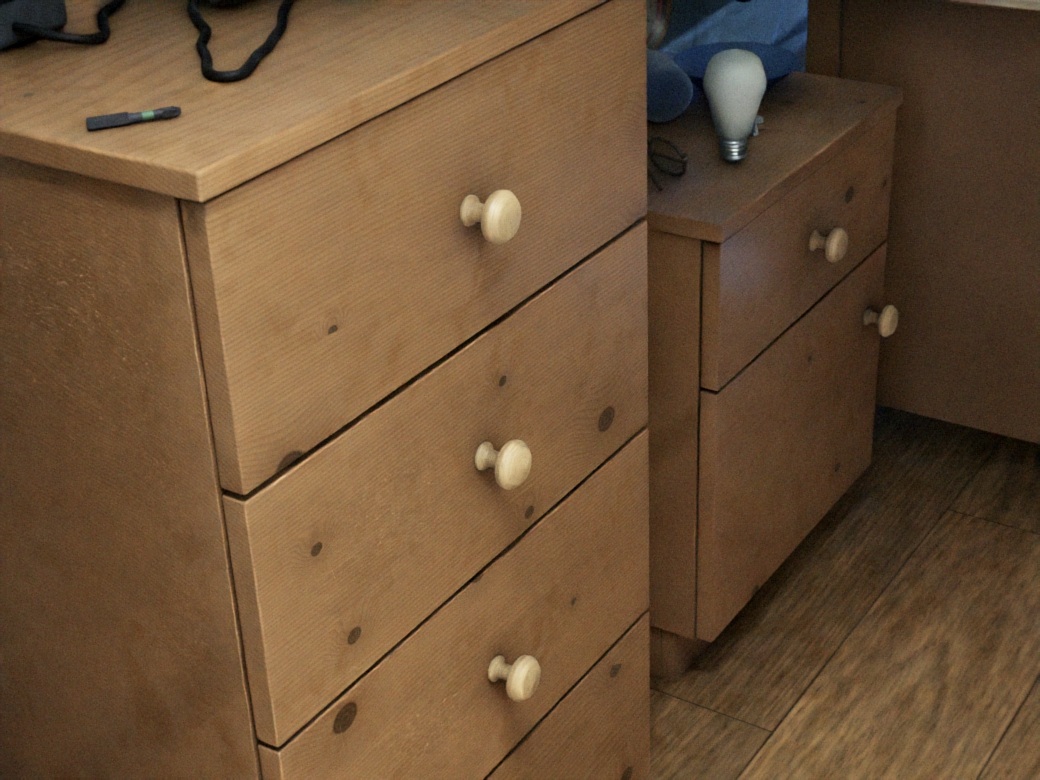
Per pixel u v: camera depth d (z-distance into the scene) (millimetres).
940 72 1888
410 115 1004
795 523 1822
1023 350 1974
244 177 888
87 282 949
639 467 1376
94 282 946
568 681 1357
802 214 1637
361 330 1013
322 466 1012
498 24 1059
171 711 1085
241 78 982
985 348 2000
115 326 952
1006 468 2104
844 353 1825
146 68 1010
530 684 1231
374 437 1050
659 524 1670
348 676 1088
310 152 935
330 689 1074
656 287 1552
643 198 1274
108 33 1061
